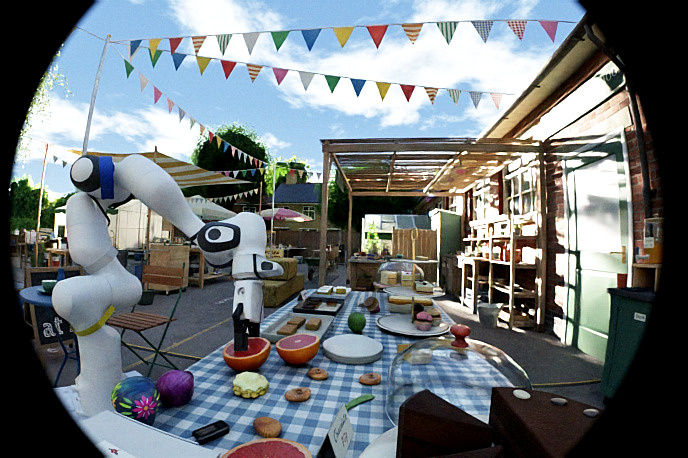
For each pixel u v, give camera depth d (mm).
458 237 7011
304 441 413
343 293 1681
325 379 630
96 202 733
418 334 917
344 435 406
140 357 2027
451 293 5692
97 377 650
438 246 7184
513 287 3430
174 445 265
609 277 2244
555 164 3164
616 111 2098
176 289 5420
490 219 5020
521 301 3928
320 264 3694
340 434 396
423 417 256
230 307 4252
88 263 707
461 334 495
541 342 2893
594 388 1754
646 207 1729
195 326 3220
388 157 4541
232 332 3104
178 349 2495
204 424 434
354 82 3120
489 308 3510
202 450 265
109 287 698
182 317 3544
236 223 760
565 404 247
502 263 3744
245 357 616
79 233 685
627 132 1987
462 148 3545
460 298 5049
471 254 4919
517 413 246
